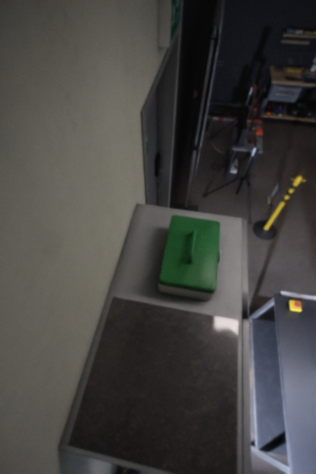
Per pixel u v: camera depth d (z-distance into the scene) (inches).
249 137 126.66
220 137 166.43
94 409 23.71
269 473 72.61
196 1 82.99
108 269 29.16
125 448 22.07
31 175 12.38
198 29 114.44
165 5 32.08
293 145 161.11
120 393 24.43
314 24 140.57
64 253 17.32
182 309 29.21
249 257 113.85
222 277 31.52
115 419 23.26
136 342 27.11
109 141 22.56
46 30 11.74
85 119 17.18
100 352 26.55
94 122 18.72
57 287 17.10
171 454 21.83
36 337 15.40
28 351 14.75
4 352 12.53
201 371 25.49
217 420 23.18
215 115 181.82
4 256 11.40
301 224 124.50
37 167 12.75
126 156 28.96
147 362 25.98
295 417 55.74
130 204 35.01
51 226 15.03
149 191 76.97
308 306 70.11
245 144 126.23
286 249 116.20
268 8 138.70
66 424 23.11
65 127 14.79
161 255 33.39
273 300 73.41
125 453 21.88
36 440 17.71
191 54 97.99
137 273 31.89
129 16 22.45
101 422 23.14
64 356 20.29
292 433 54.14
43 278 15.09
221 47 157.87
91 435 22.60
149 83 34.53
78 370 24.34
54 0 11.96
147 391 24.52
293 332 66.13
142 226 36.19
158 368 25.66
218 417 23.31
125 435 22.59
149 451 21.95
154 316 28.70
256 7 139.30
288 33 141.31
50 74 12.57
